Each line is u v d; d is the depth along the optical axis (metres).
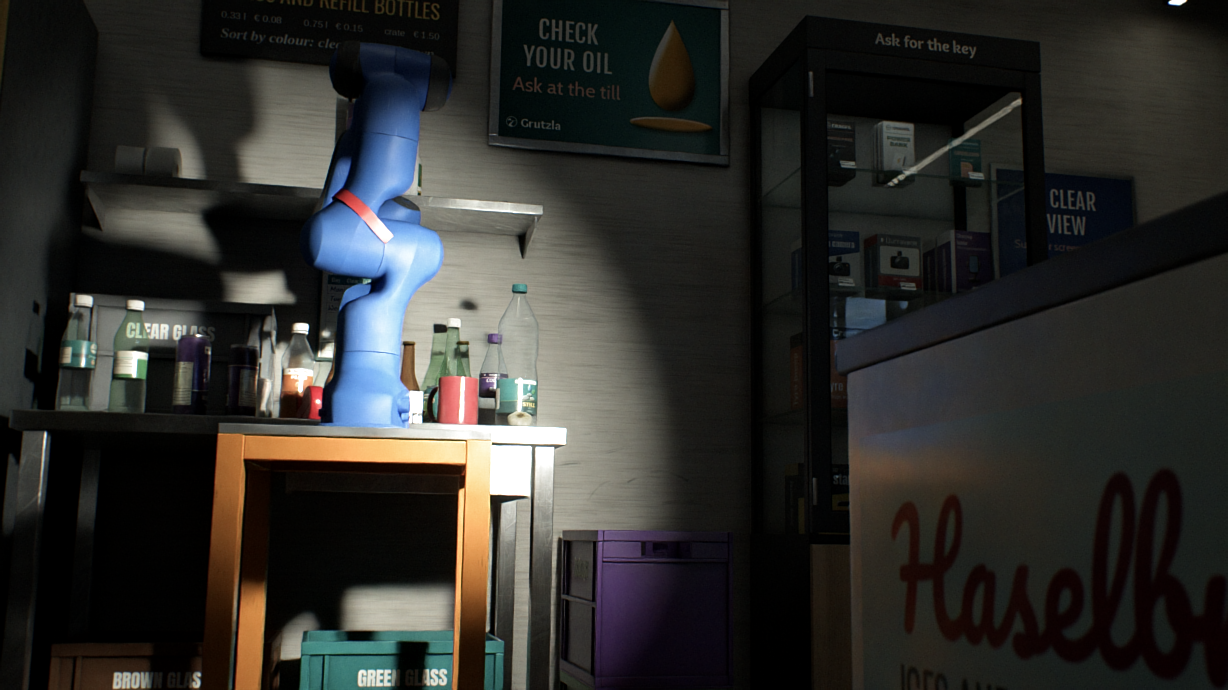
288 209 2.827
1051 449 0.891
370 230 2.065
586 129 3.136
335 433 1.874
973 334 1.013
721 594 2.573
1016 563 0.930
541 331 3.036
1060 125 3.469
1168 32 3.603
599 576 2.510
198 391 2.352
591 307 3.074
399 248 2.091
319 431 1.870
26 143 2.300
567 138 3.121
